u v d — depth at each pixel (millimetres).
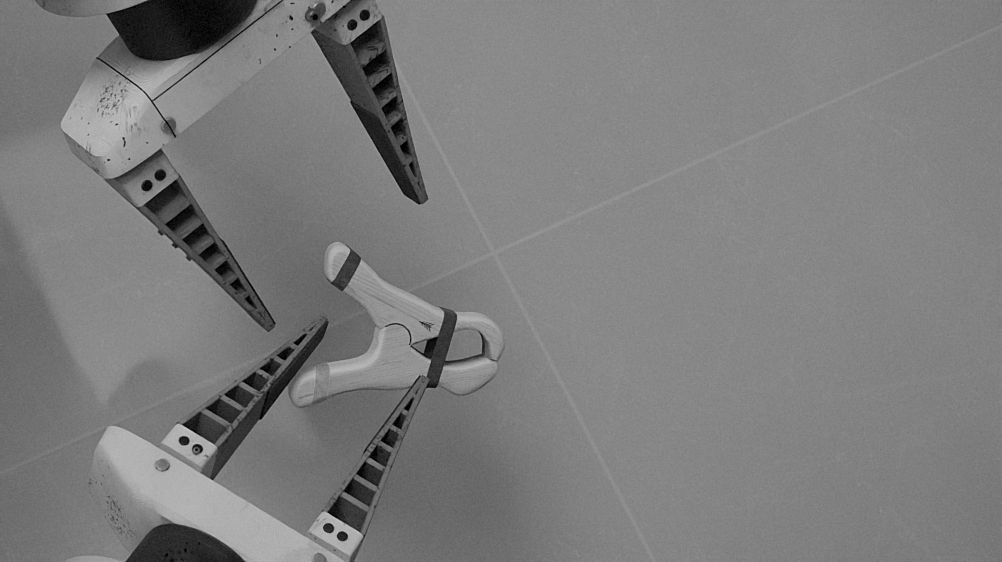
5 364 1099
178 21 604
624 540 1084
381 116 692
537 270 1140
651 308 1136
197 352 1109
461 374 765
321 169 1156
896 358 1134
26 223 1131
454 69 1186
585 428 1106
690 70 1196
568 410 1110
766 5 1216
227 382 1103
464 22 1198
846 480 1104
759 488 1100
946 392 1128
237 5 614
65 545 1063
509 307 1131
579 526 1085
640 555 1081
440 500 1086
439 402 1107
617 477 1097
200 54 617
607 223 1154
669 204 1161
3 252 1124
